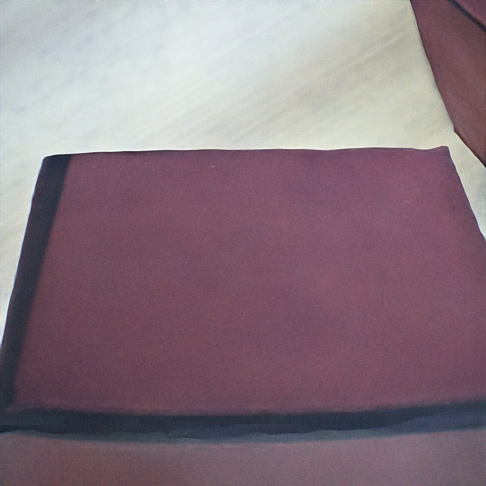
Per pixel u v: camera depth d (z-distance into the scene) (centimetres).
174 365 9.9
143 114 18.6
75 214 12.0
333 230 12.0
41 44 16.7
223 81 19.0
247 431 9.2
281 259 11.5
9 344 9.9
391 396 9.7
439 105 22.1
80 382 9.5
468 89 19.7
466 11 17.5
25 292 10.6
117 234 11.7
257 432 9.2
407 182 13.0
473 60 18.6
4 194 18.0
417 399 9.6
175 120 19.0
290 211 12.3
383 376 9.9
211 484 9.4
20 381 9.4
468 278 11.3
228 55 18.7
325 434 9.2
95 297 10.7
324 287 11.1
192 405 9.4
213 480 9.3
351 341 10.3
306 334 10.4
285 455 9.3
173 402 9.4
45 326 10.2
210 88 19.0
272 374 9.9
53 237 11.6
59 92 17.4
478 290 11.1
